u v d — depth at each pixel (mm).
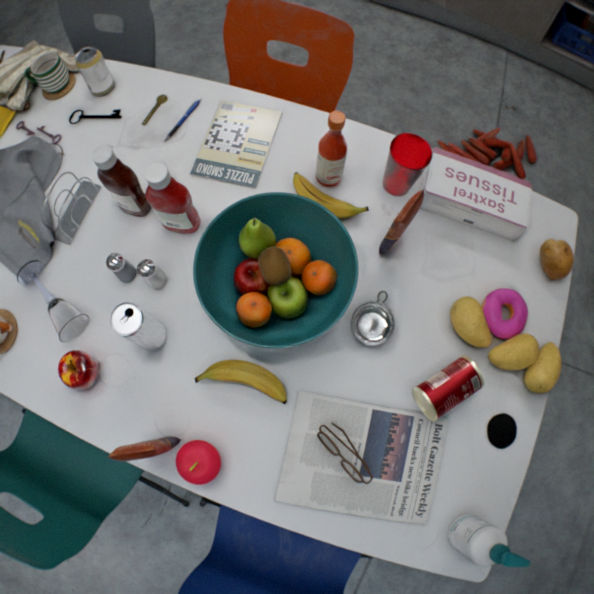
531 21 1683
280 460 783
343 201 881
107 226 905
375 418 795
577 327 1578
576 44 1709
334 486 763
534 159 1733
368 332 839
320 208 789
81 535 836
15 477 931
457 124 1820
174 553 1384
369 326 839
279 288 797
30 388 816
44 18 2068
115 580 1351
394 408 805
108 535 1397
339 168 851
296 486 764
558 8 1541
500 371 818
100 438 792
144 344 769
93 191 923
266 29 1089
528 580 1323
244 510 759
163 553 1384
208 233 781
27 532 769
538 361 776
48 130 977
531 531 1377
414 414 795
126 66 1024
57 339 842
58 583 1339
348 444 783
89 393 815
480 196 838
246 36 1123
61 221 906
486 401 804
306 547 1003
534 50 1877
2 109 989
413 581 1347
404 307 854
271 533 1015
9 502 1418
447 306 854
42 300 864
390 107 1840
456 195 838
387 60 1917
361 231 895
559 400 1505
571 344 1560
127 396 814
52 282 874
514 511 1401
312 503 756
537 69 1929
